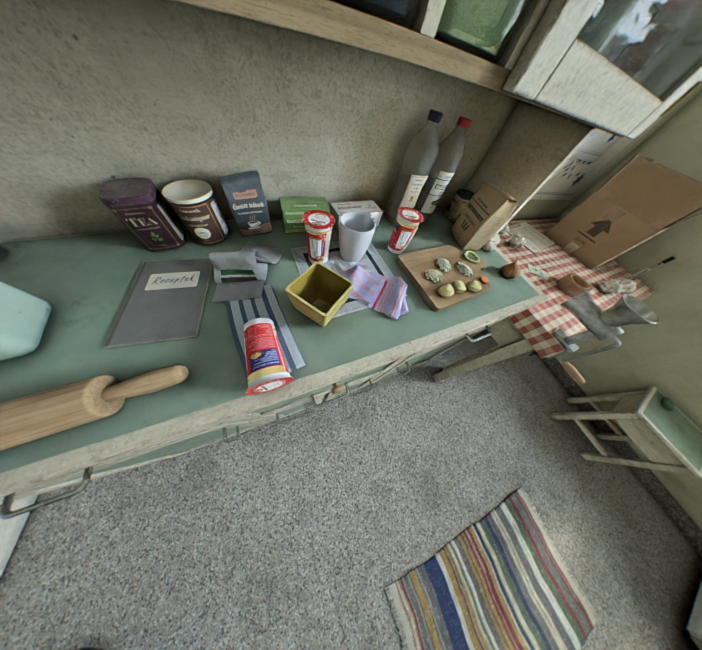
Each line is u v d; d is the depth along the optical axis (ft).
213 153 1.193
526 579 2.578
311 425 3.252
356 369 1.098
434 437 3.474
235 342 1.040
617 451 3.848
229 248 1.417
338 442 3.184
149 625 1.871
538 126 1.503
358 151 1.509
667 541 3.108
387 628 2.156
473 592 2.431
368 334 1.227
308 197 1.574
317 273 1.150
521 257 2.691
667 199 2.122
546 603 2.468
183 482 2.556
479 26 0.542
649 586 2.733
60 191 1.052
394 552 2.547
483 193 1.687
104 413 0.704
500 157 1.818
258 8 0.389
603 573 2.745
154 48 0.795
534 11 0.538
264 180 1.447
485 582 2.502
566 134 1.371
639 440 2.919
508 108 1.599
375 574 2.399
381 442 3.292
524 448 3.618
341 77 1.104
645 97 0.877
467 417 3.774
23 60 0.696
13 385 0.756
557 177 2.811
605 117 0.903
